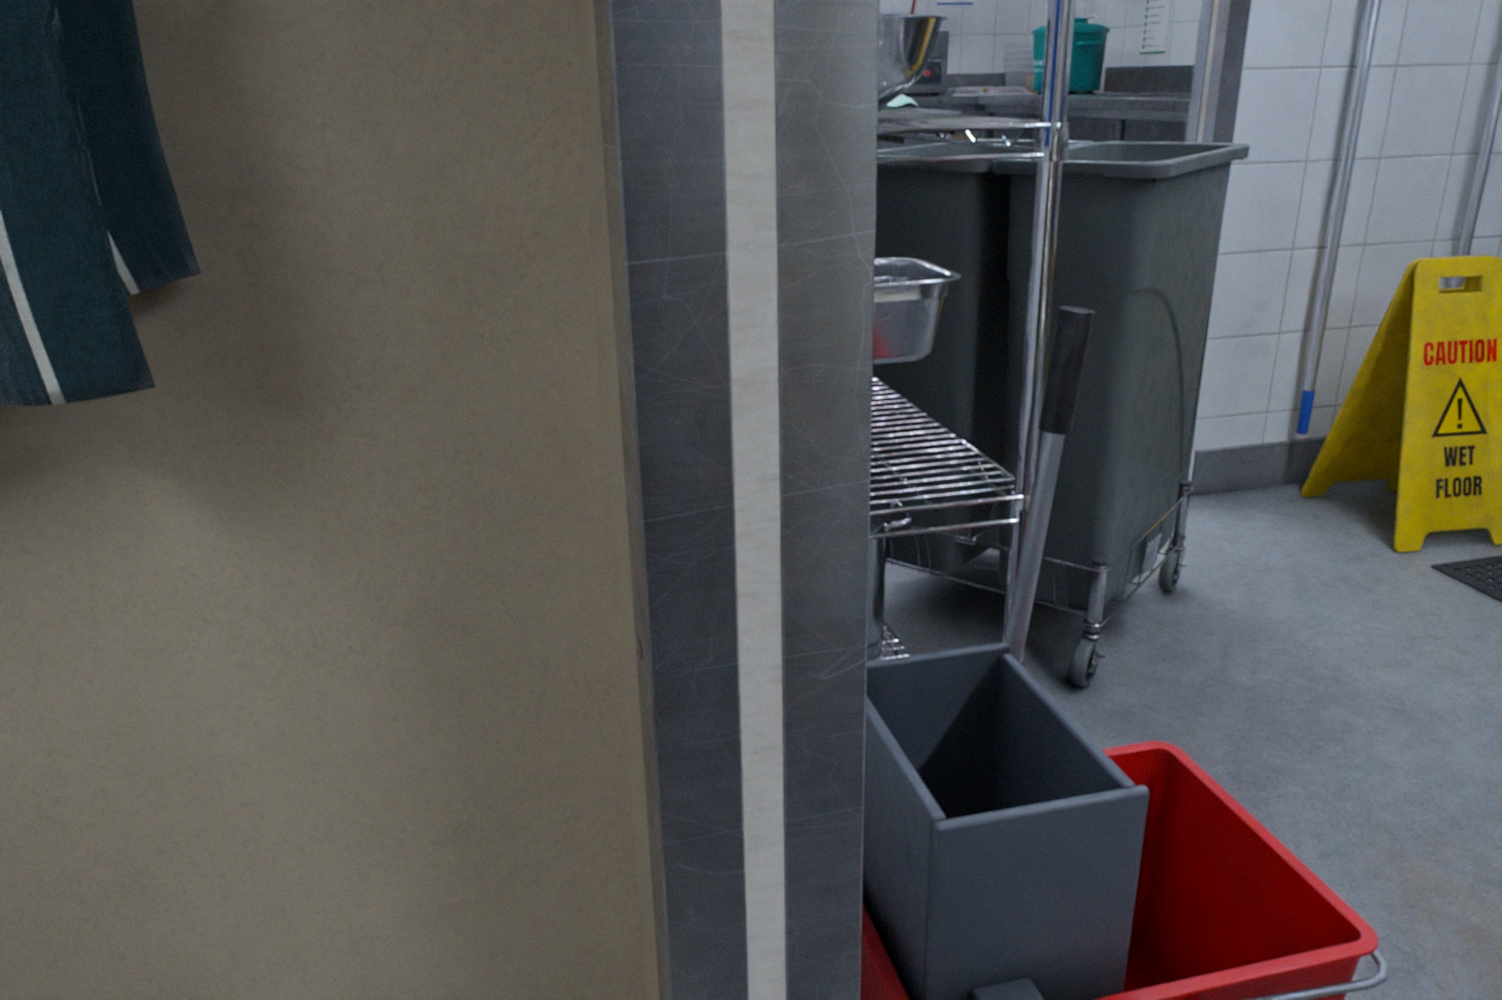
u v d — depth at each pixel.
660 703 0.498
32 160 0.417
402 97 0.523
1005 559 1.988
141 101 0.477
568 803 0.683
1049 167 1.057
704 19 0.401
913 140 6.127
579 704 0.660
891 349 1.260
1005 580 2.002
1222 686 1.905
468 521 0.604
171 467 0.557
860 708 0.525
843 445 0.474
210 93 0.503
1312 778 1.654
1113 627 2.114
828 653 0.510
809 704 0.517
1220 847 1.087
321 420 0.566
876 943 0.912
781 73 0.414
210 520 0.571
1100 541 1.868
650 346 0.439
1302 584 2.273
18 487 0.543
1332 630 2.085
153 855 0.629
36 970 0.637
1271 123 2.459
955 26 5.963
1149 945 1.212
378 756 0.641
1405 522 2.400
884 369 2.006
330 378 0.560
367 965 0.689
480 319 0.568
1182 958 1.155
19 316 0.432
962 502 1.164
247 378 0.551
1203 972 1.121
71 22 0.454
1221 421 2.707
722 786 0.522
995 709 1.056
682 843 0.528
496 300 0.566
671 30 0.400
